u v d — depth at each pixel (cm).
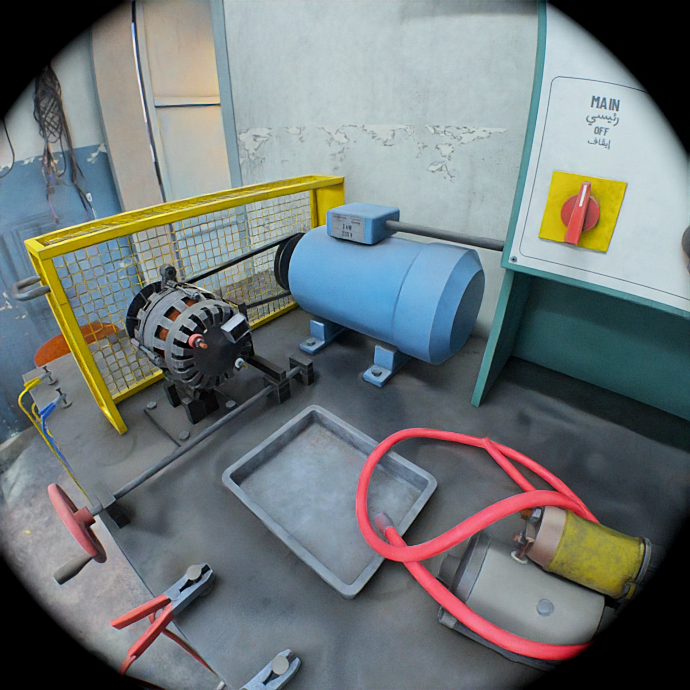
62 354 157.6
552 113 29.7
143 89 151.9
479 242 48.1
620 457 45.4
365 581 31.2
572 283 35.5
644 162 26.5
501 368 62.6
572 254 34.2
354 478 44.6
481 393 53.9
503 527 38.5
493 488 43.0
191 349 42.1
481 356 67.5
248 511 41.3
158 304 44.9
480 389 53.7
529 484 41.7
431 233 52.1
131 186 163.0
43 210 140.3
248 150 94.2
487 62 51.0
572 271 34.9
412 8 53.4
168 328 42.3
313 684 26.3
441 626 30.2
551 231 34.4
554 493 27.3
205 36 167.2
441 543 27.1
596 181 29.8
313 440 50.1
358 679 26.6
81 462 46.9
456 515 40.2
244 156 96.3
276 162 89.8
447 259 49.4
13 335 146.0
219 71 87.1
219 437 51.4
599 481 42.5
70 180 145.0
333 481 44.3
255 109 86.1
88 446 49.5
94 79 132.7
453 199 65.6
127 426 53.2
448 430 51.7
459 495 42.5
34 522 119.3
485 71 51.9
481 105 54.9
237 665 27.5
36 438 157.3
